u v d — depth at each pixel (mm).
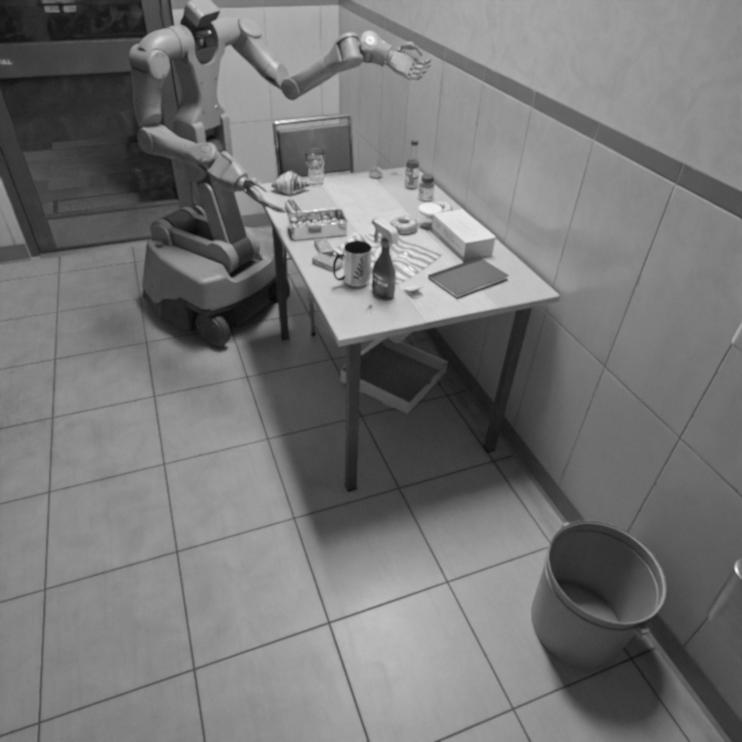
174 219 2742
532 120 1769
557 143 1685
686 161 1298
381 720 1556
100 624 1730
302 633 1728
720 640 1496
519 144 1854
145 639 1701
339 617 1768
